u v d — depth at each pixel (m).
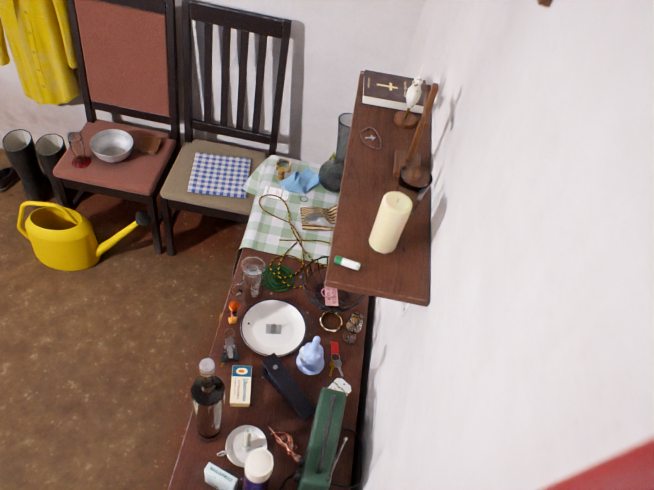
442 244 0.978
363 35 2.116
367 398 1.451
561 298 0.496
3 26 2.244
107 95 2.372
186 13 2.078
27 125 2.744
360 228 1.066
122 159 2.301
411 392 0.984
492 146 0.798
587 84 0.531
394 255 1.034
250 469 1.056
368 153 1.218
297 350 1.495
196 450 1.285
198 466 1.262
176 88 2.314
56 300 2.368
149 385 2.184
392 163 1.208
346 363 1.492
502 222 0.691
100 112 2.609
